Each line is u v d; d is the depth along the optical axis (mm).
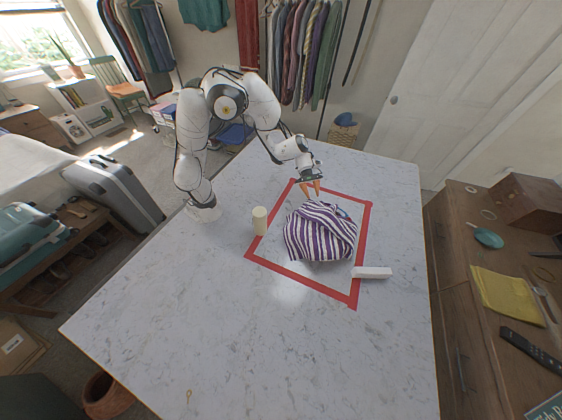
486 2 1218
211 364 626
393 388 594
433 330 893
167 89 2702
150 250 893
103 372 961
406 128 1881
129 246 1742
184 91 560
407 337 681
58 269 1441
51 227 1136
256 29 1813
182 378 603
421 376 613
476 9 1249
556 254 790
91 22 2704
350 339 674
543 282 759
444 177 2110
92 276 1560
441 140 1843
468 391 661
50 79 2457
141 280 802
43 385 1001
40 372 1075
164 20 2263
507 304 694
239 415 553
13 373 1155
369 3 1490
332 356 643
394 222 1017
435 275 1003
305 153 882
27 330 1302
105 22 2043
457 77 1497
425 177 2160
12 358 1194
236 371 615
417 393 588
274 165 1336
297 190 1172
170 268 837
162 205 2074
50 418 850
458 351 706
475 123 1656
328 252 786
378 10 1501
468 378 675
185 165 703
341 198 1130
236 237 945
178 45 2408
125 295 763
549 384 565
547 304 703
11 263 1033
